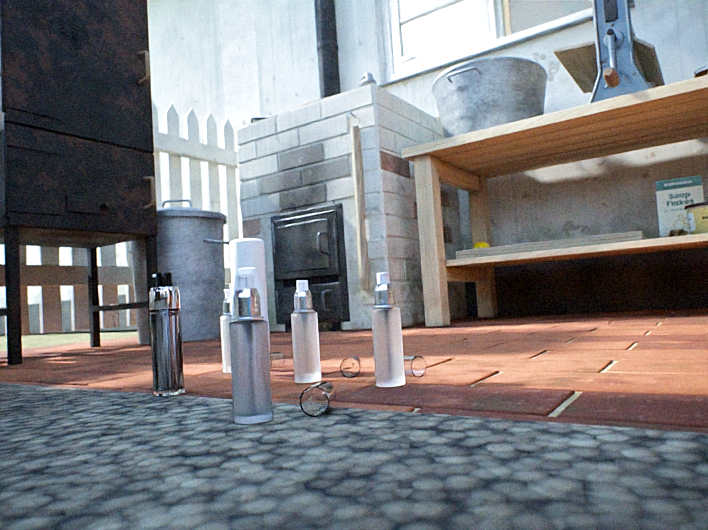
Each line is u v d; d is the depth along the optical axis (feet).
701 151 5.728
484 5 7.330
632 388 1.702
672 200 5.214
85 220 4.809
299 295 2.307
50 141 4.613
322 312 5.937
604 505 0.820
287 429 1.454
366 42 8.170
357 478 1.019
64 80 4.763
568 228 6.485
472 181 6.603
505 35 7.408
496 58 5.377
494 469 1.018
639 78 4.561
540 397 1.646
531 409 1.496
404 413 1.555
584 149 5.817
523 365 2.370
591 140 5.480
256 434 1.421
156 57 11.115
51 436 1.563
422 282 6.174
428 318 5.551
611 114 4.667
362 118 5.716
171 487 1.039
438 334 4.466
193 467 1.161
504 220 6.933
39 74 4.586
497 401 1.630
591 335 3.528
